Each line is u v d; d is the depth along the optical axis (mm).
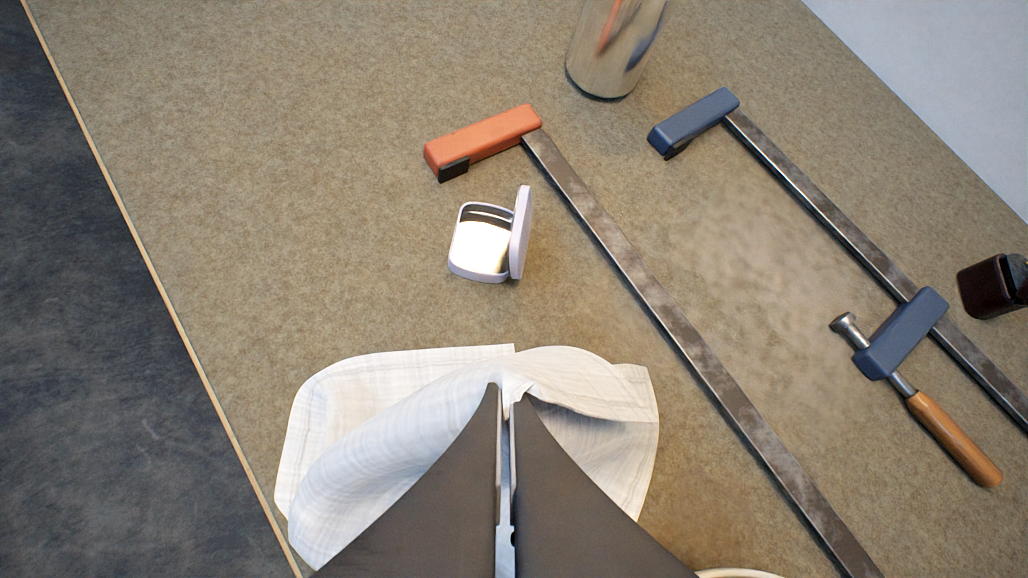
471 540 111
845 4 550
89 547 679
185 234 339
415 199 382
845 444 369
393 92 417
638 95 468
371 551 107
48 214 838
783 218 443
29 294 786
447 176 387
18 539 668
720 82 496
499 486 129
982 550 357
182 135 367
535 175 411
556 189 410
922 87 527
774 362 385
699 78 492
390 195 380
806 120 497
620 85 436
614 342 367
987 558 355
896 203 476
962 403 402
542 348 293
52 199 849
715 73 500
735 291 404
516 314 361
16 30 959
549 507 121
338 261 352
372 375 324
